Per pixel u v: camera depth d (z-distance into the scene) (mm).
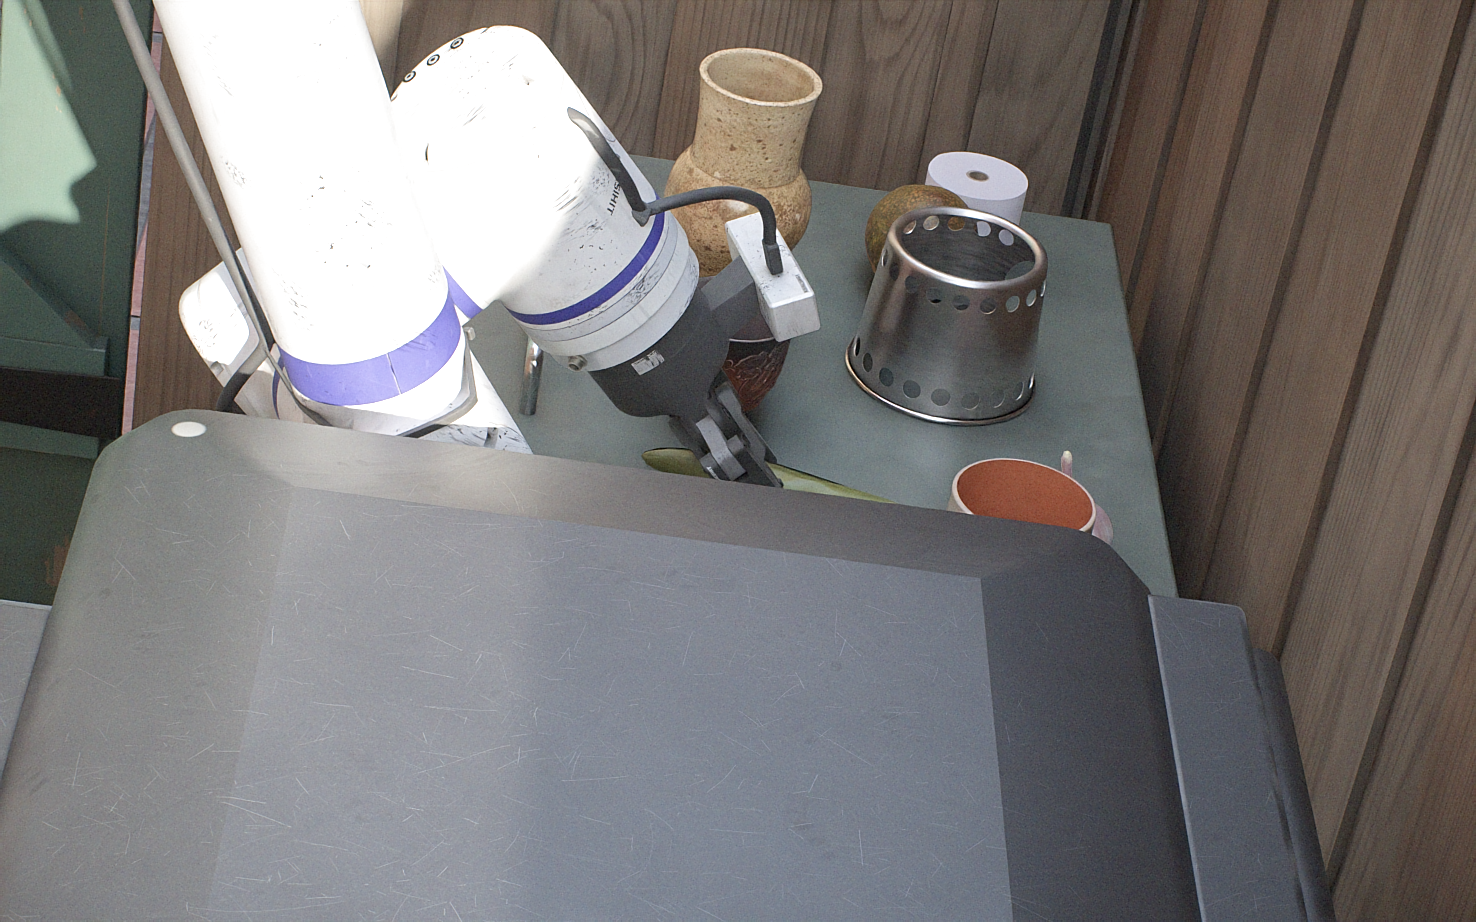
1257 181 2095
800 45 2603
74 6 2550
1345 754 1722
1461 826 1517
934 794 1392
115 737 1352
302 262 1601
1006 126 2631
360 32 1563
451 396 1669
